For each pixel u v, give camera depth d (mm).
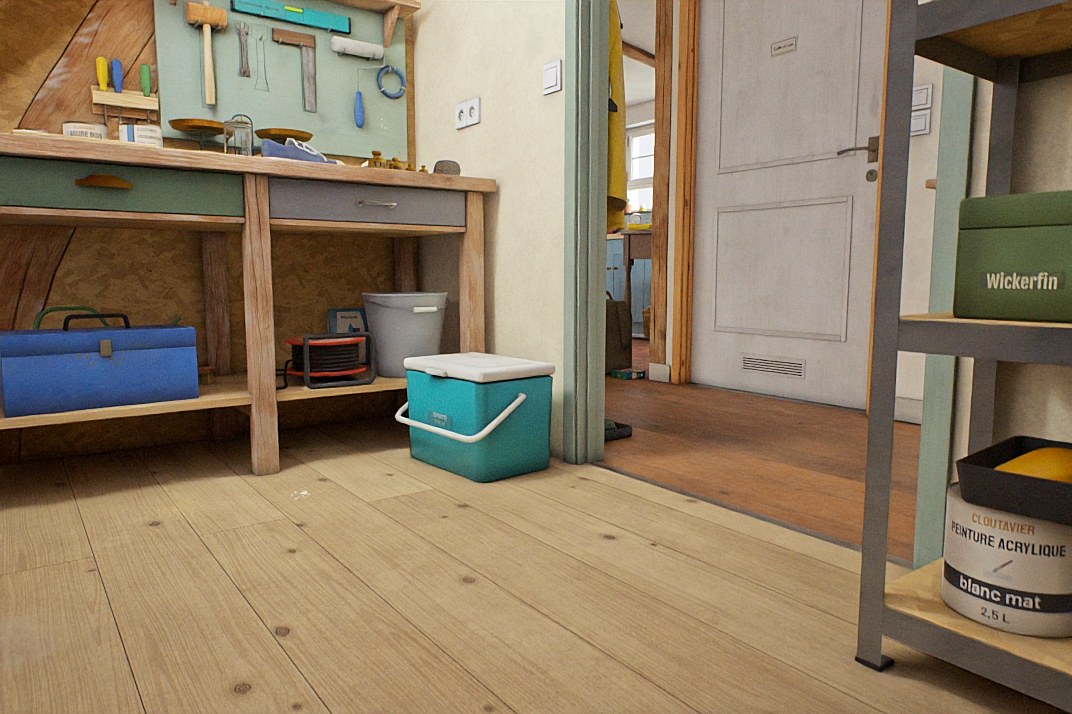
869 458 1014
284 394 2041
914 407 2705
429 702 949
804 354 3144
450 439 2018
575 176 2030
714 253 3497
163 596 1259
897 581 1086
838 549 1475
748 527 1602
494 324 2435
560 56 2065
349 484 1924
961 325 906
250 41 2390
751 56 3263
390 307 2262
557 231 2128
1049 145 1127
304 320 2608
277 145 2074
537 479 1971
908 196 2684
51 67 2106
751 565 1394
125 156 1719
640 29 5380
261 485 1915
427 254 2784
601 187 2079
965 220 935
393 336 2299
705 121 3496
